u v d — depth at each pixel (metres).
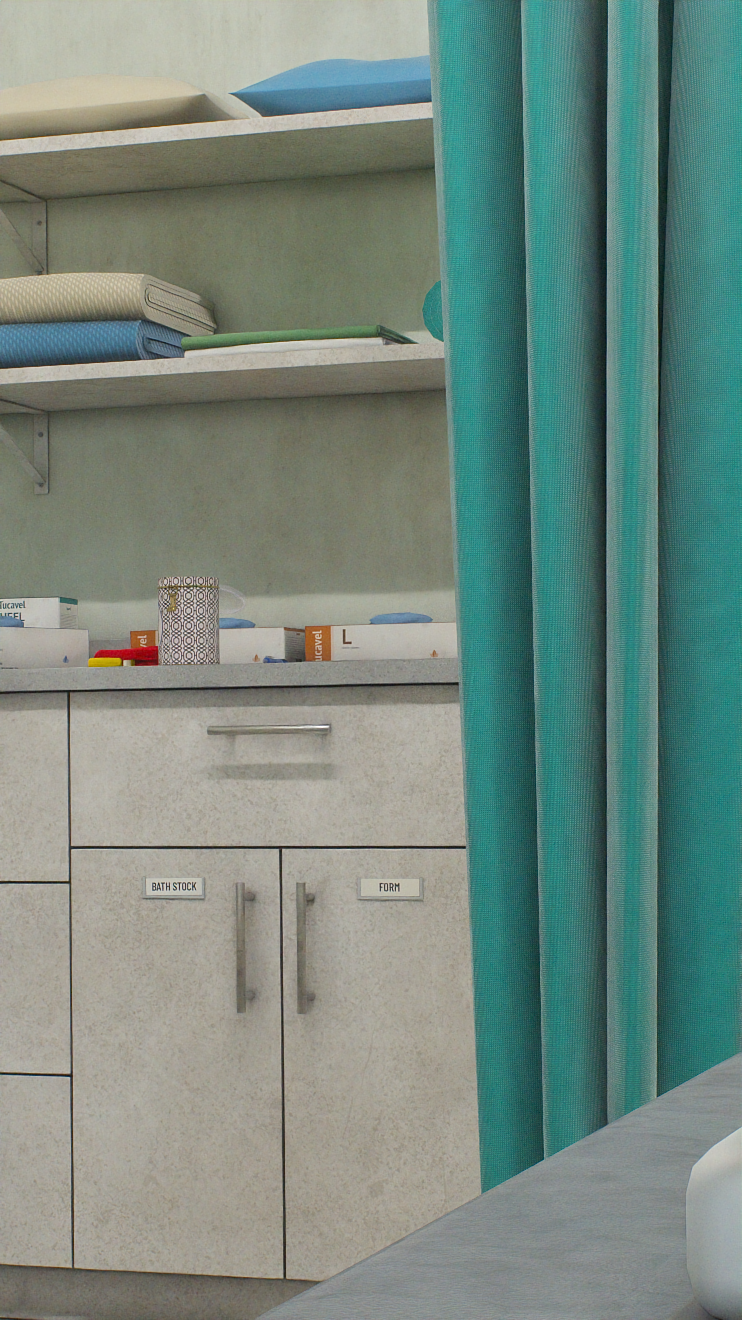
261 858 3.595
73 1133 3.668
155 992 3.636
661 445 2.853
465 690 2.806
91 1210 3.657
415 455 4.085
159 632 3.728
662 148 2.926
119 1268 3.642
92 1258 3.654
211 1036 3.610
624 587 2.752
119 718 3.663
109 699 3.669
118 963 3.654
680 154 2.838
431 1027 3.516
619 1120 1.059
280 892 3.589
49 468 4.272
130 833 3.654
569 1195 0.865
